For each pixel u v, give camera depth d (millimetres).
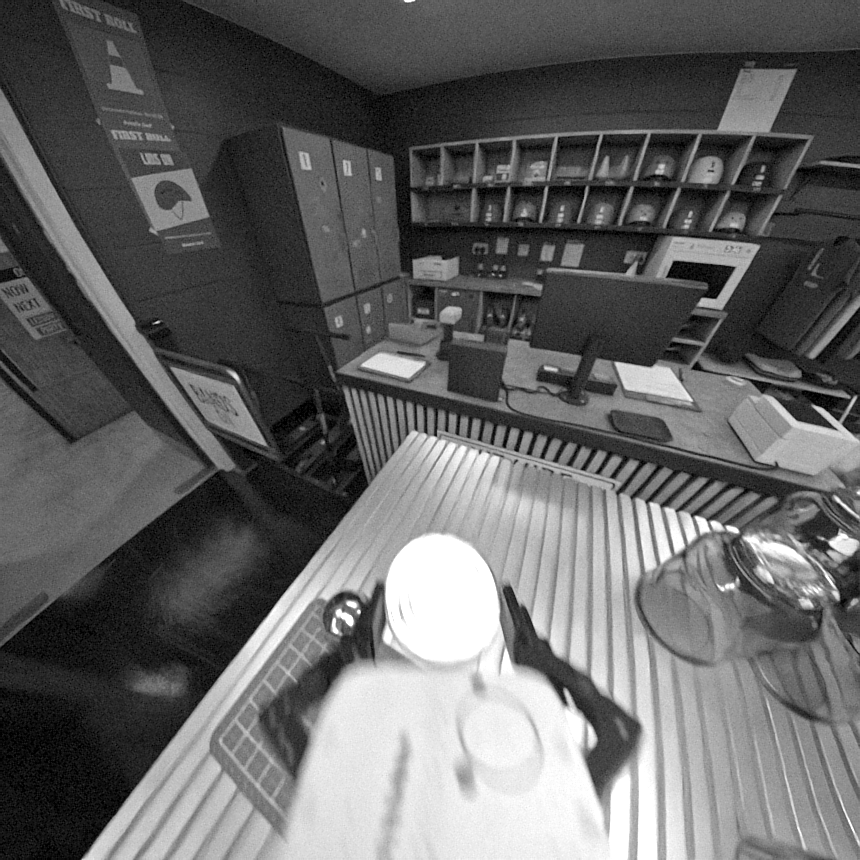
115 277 1047
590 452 769
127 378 1383
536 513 555
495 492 599
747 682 326
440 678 106
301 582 453
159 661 986
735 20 1018
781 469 583
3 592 1132
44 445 2041
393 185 1959
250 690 338
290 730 98
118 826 229
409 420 1001
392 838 59
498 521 552
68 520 1484
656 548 491
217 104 1173
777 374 1837
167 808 247
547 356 1075
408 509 579
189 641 1047
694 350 1942
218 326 1519
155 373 1286
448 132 2054
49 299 1230
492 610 168
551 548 495
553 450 805
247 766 280
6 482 1710
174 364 1169
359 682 105
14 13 598
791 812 230
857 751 255
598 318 675
